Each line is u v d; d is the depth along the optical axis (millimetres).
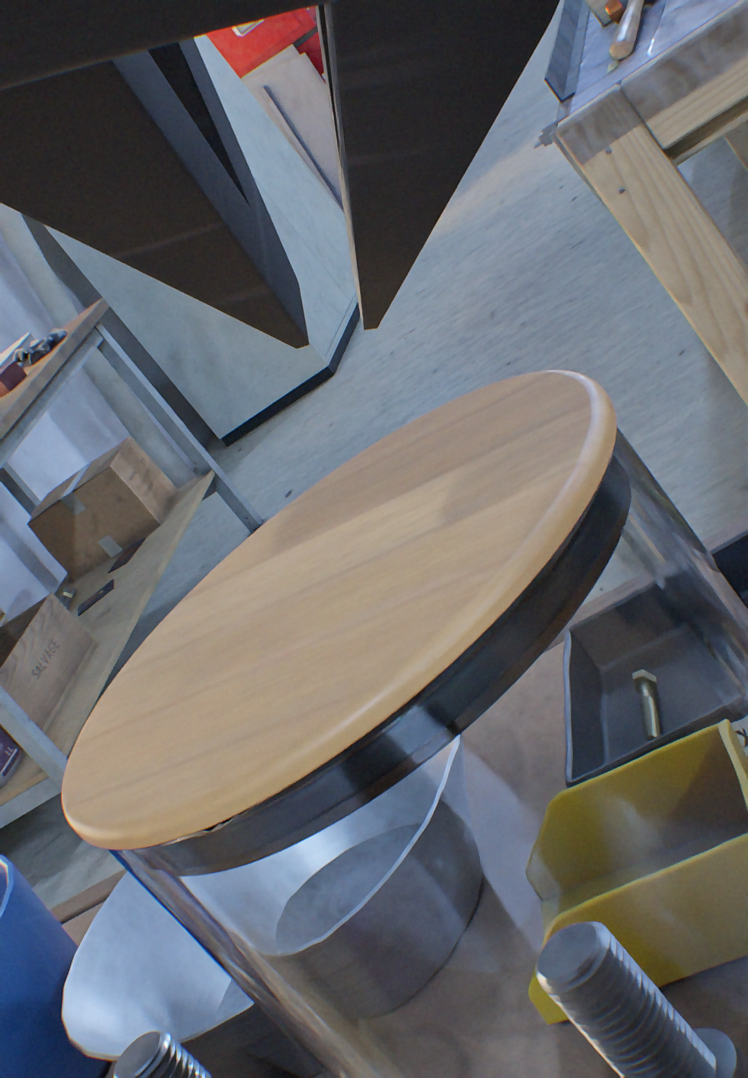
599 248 5037
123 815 234
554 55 2335
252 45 7223
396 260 173
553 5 135
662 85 2031
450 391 4831
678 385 3699
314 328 6010
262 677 243
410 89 144
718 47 2000
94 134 140
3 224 5453
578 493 226
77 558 4864
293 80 7191
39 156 141
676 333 3981
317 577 263
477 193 6964
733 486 3102
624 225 2115
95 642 4174
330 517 285
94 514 4780
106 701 283
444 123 150
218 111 174
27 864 3936
